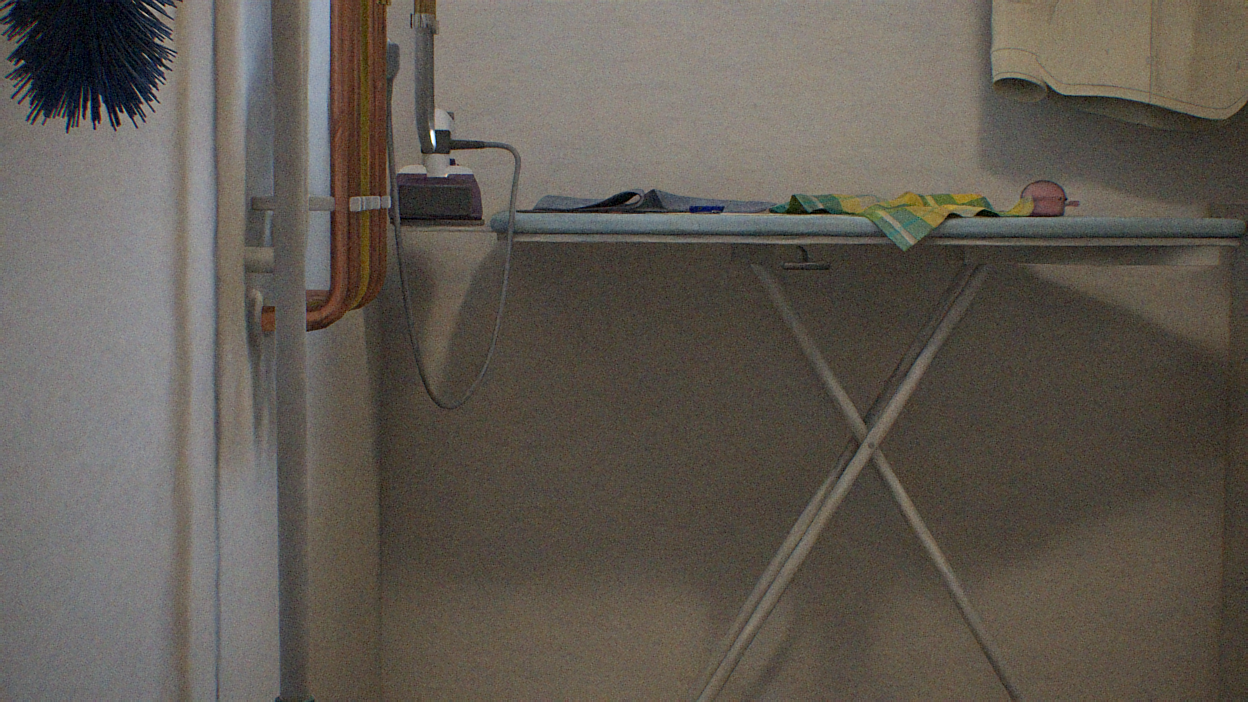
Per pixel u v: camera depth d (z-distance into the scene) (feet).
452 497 9.465
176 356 4.495
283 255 4.942
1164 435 9.538
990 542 9.555
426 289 9.384
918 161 9.402
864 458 8.661
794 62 9.349
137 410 4.093
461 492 9.464
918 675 9.597
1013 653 9.601
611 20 9.310
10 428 3.165
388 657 9.517
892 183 9.407
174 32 4.446
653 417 9.462
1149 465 9.548
